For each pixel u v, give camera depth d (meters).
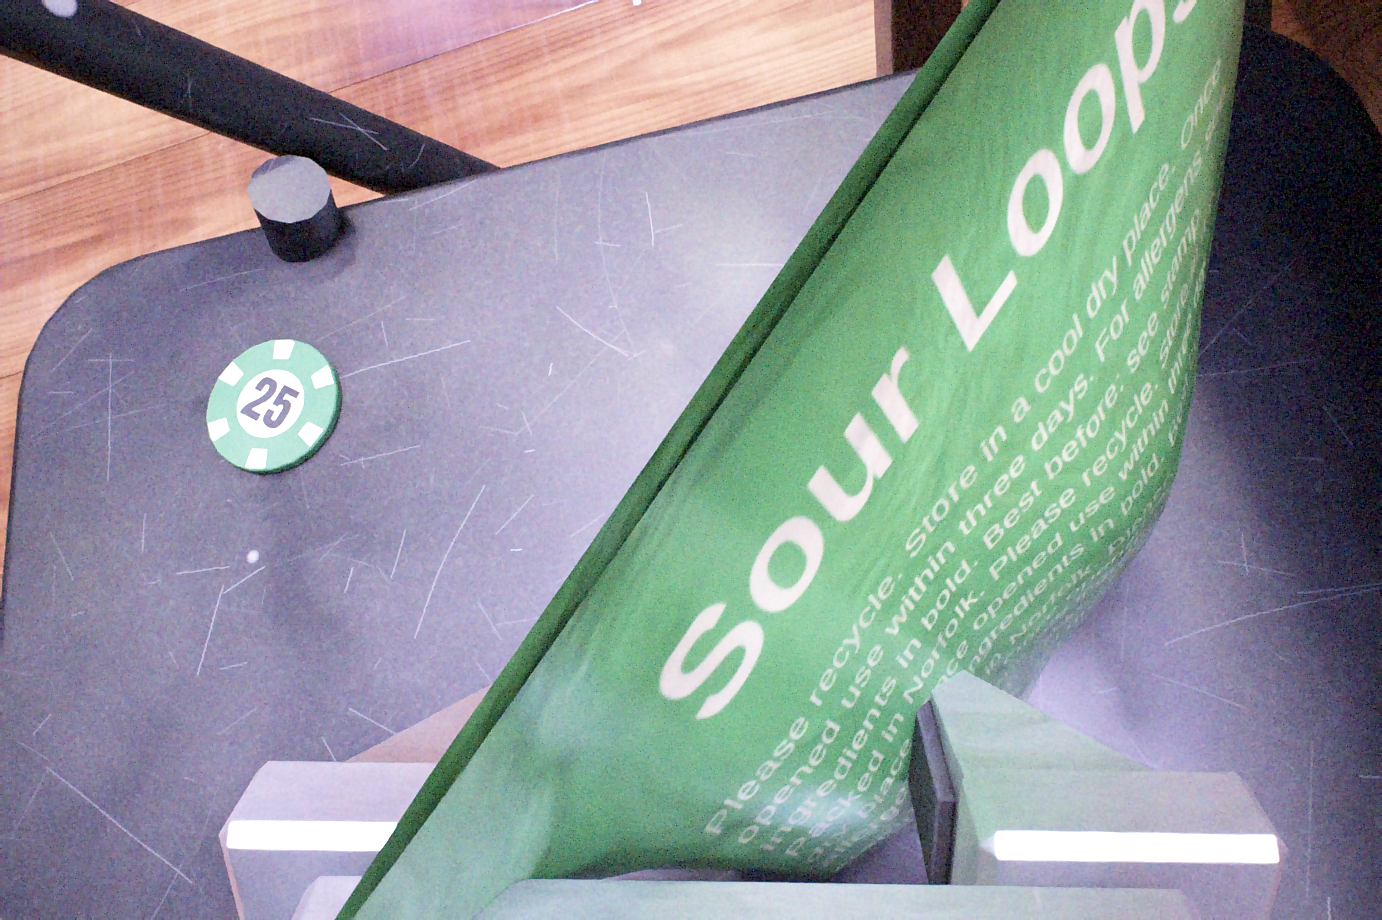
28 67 0.998
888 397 0.097
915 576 0.116
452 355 0.299
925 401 0.101
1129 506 0.144
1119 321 0.122
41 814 0.281
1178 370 0.141
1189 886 0.100
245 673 0.282
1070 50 0.096
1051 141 0.100
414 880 0.073
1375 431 0.248
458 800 0.072
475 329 0.300
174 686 0.285
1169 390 0.139
